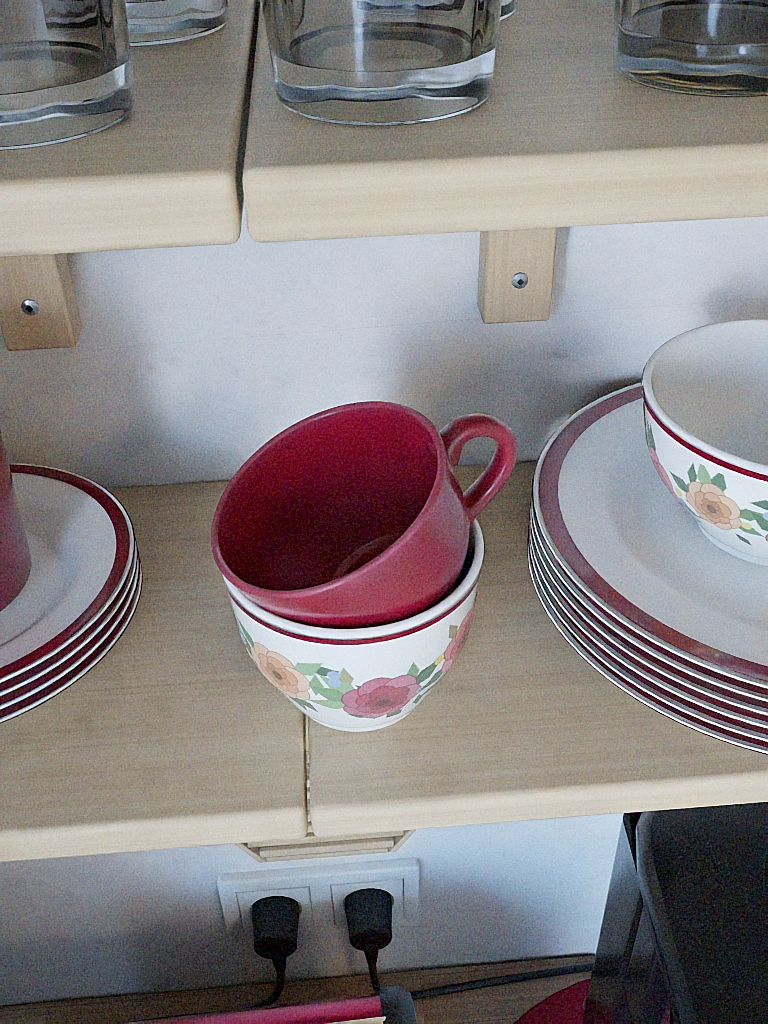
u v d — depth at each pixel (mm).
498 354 506
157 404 509
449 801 373
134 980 835
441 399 519
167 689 418
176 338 487
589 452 463
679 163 234
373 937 746
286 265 469
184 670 427
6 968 810
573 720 400
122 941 799
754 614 391
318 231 237
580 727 397
